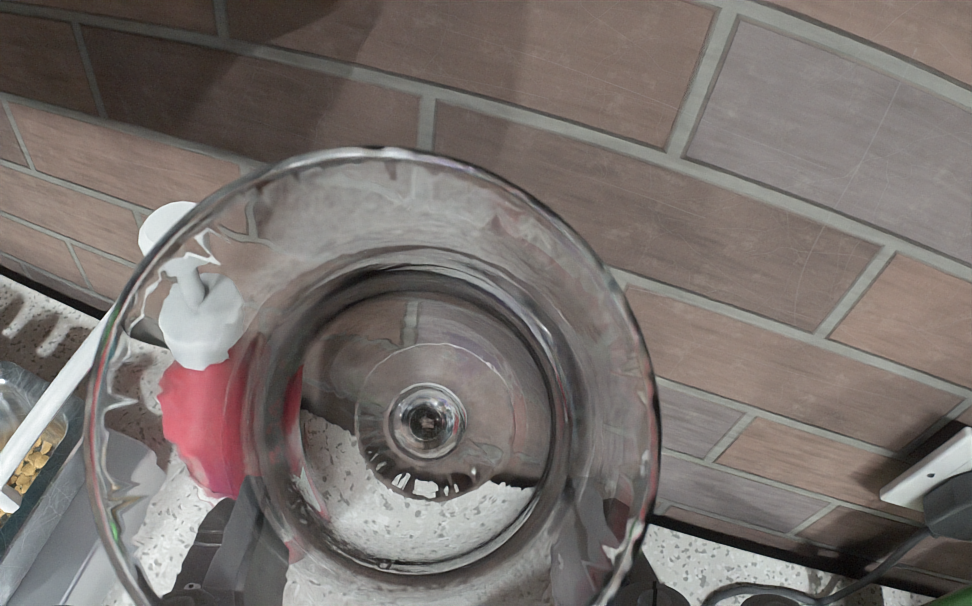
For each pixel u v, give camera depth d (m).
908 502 0.332
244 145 0.327
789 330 0.303
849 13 0.186
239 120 0.314
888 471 0.362
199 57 0.289
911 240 0.241
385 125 0.289
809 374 0.322
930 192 0.222
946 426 0.315
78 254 0.485
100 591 0.357
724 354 0.332
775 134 0.231
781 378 0.331
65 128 0.364
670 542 0.451
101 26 0.291
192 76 0.300
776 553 0.490
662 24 0.214
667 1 0.207
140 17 0.280
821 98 0.213
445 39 0.247
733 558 0.446
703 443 0.400
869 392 0.316
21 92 0.351
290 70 0.281
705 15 0.206
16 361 0.471
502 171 0.289
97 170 0.387
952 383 0.290
